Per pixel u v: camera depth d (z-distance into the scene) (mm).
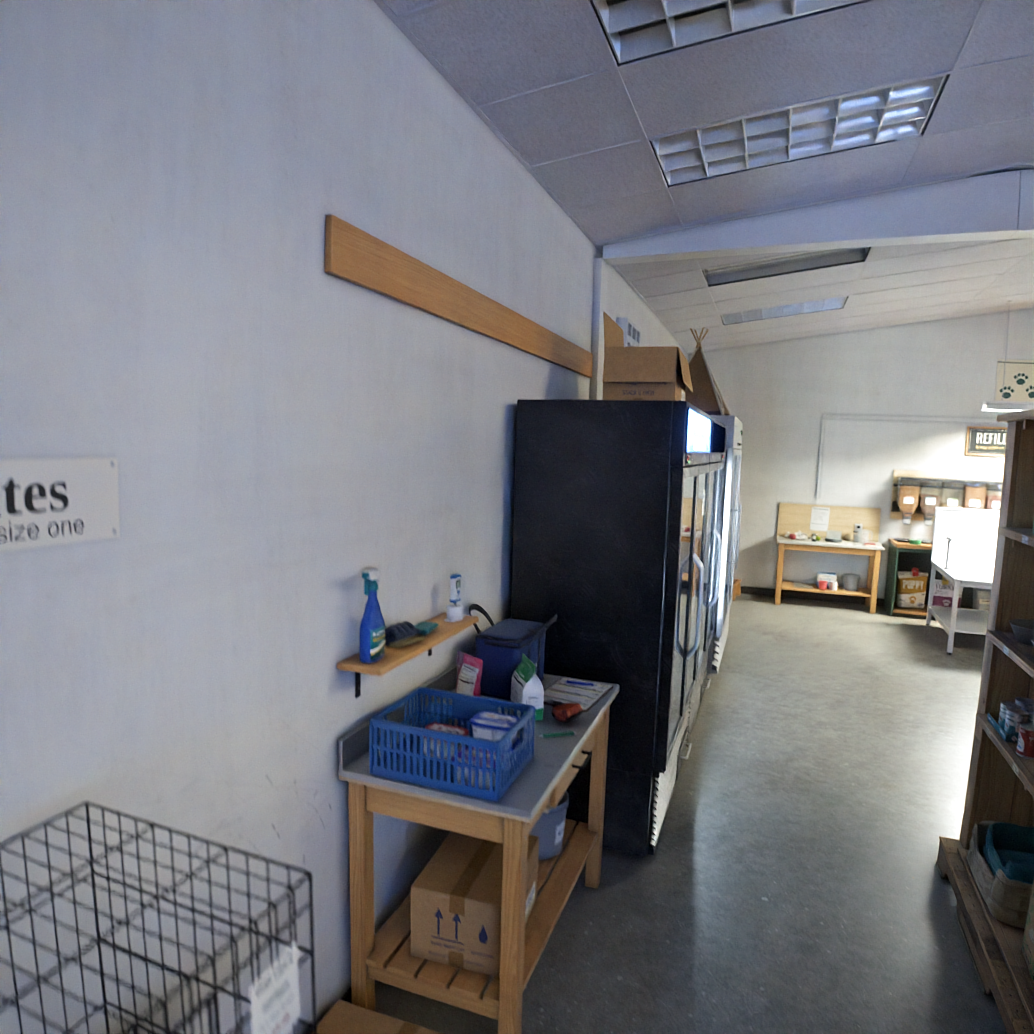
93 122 1178
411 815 1997
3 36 1016
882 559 8527
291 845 1861
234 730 1631
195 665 1504
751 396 8890
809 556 8825
